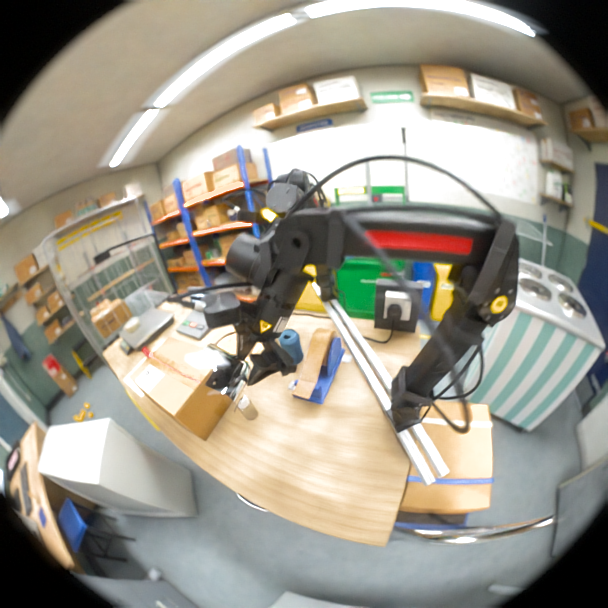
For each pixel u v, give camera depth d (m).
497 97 0.502
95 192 1.659
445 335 0.250
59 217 1.115
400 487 0.287
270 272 0.256
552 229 0.979
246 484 0.335
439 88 0.739
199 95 1.095
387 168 1.597
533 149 0.686
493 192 1.219
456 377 0.108
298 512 0.276
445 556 0.298
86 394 1.467
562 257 0.990
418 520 0.496
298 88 1.157
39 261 0.961
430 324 0.117
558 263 1.076
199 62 0.570
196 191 2.067
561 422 0.533
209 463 0.378
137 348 0.779
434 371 0.275
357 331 0.715
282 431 0.456
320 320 0.838
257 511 0.753
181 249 3.177
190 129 1.831
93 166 1.244
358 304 2.022
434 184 1.487
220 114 1.707
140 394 0.569
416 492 0.504
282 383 0.592
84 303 1.876
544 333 0.527
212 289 0.243
